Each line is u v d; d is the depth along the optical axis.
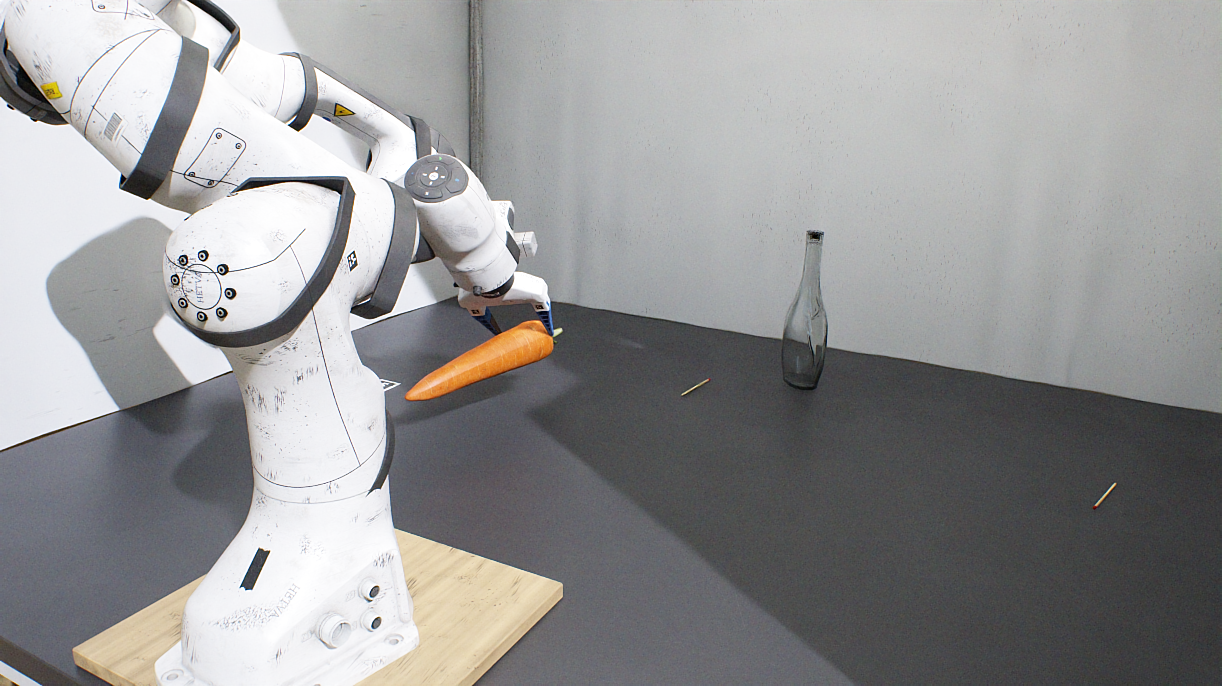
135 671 0.703
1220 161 1.323
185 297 0.579
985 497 1.096
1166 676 0.763
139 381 1.292
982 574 0.922
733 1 1.609
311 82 0.958
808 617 0.840
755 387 1.459
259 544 0.702
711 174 1.712
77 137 1.151
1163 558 0.960
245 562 0.695
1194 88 1.318
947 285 1.565
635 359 1.580
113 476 1.070
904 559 0.948
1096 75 1.376
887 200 1.572
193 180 0.667
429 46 1.753
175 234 0.584
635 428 1.276
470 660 0.737
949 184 1.523
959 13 1.445
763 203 1.679
